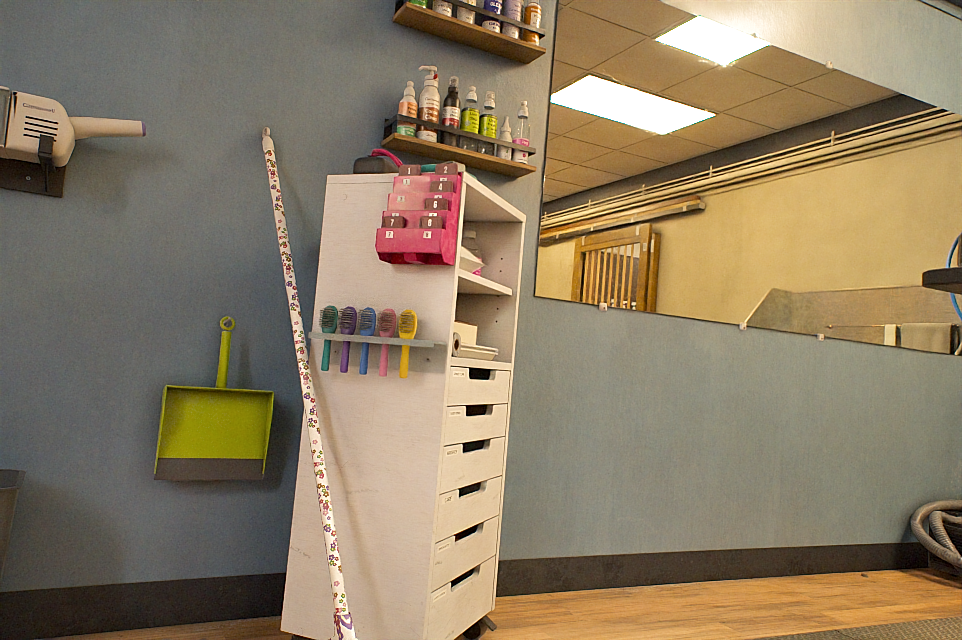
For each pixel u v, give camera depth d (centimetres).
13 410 155.4
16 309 156.1
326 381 154.0
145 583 165.9
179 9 172.5
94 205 163.2
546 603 205.0
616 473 228.3
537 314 216.3
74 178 161.6
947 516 287.3
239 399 173.6
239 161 177.7
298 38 185.2
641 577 231.2
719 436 248.9
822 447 272.5
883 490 287.7
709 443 246.7
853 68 285.5
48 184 158.8
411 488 143.9
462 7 196.4
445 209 141.8
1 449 154.3
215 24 176.0
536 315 216.1
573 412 221.4
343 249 155.6
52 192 159.1
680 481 240.4
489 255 183.9
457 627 155.5
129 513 164.9
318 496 138.4
